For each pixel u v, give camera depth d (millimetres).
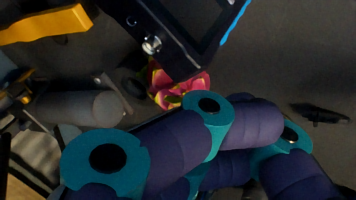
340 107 312
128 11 168
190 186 77
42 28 391
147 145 51
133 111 533
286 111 354
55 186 782
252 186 508
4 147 529
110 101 478
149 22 167
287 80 317
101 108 464
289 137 79
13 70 625
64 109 502
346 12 239
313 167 72
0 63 605
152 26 168
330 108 319
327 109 322
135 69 372
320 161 396
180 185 72
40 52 537
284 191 70
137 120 563
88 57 473
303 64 293
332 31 255
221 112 66
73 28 358
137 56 389
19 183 627
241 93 92
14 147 694
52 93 557
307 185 68
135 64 378
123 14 172
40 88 604
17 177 662
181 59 175
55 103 522
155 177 50
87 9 356
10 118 698
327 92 305
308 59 286
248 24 287
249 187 510
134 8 164
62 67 541
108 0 167
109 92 476
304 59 288
